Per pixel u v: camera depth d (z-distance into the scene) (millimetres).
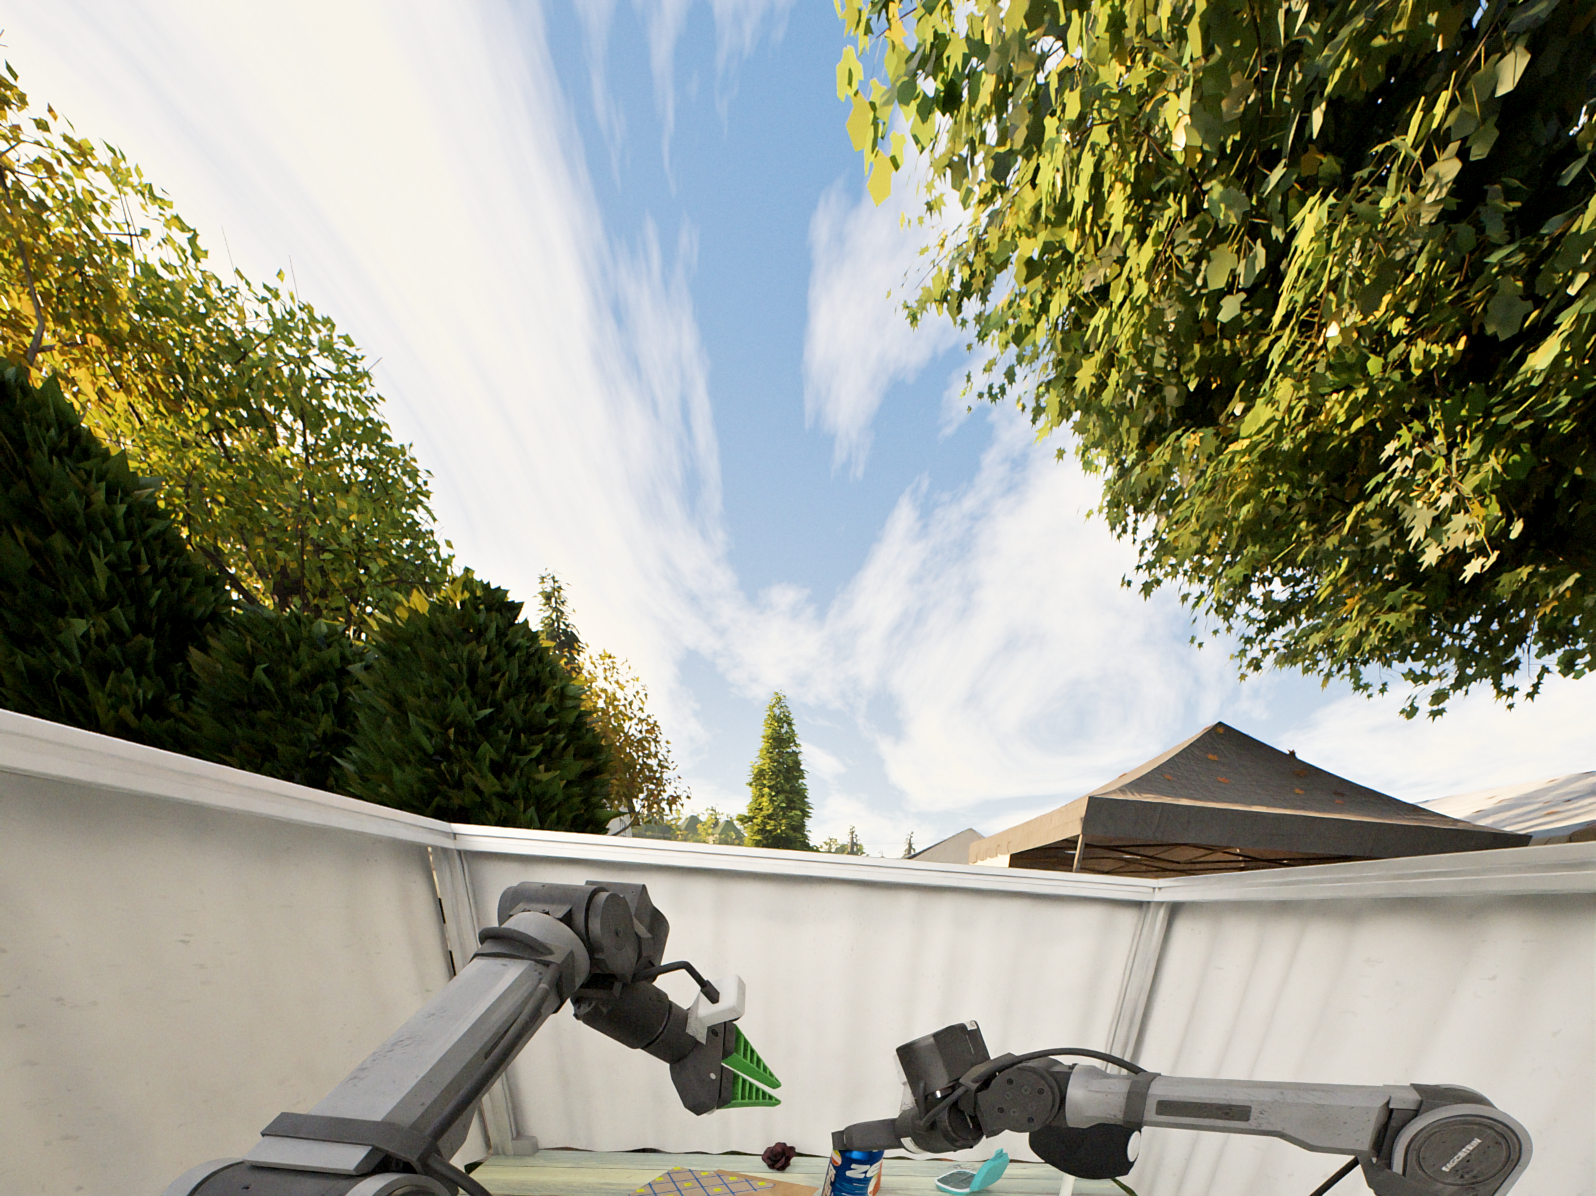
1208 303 3273
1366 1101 412
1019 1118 527
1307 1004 929
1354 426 2950
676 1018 530
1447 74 2453
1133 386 3271
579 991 469
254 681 3771
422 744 3638
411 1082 293
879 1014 1338
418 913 1084
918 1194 1289
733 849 1121
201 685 3745
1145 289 2923
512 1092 1346
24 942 528
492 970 364
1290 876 884
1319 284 2579
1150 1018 1309
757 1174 1333
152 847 628
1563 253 2102
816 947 1262
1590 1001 597
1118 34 2184
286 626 3840
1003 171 2860
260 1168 260
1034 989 1341
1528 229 2764
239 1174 255
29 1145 538
